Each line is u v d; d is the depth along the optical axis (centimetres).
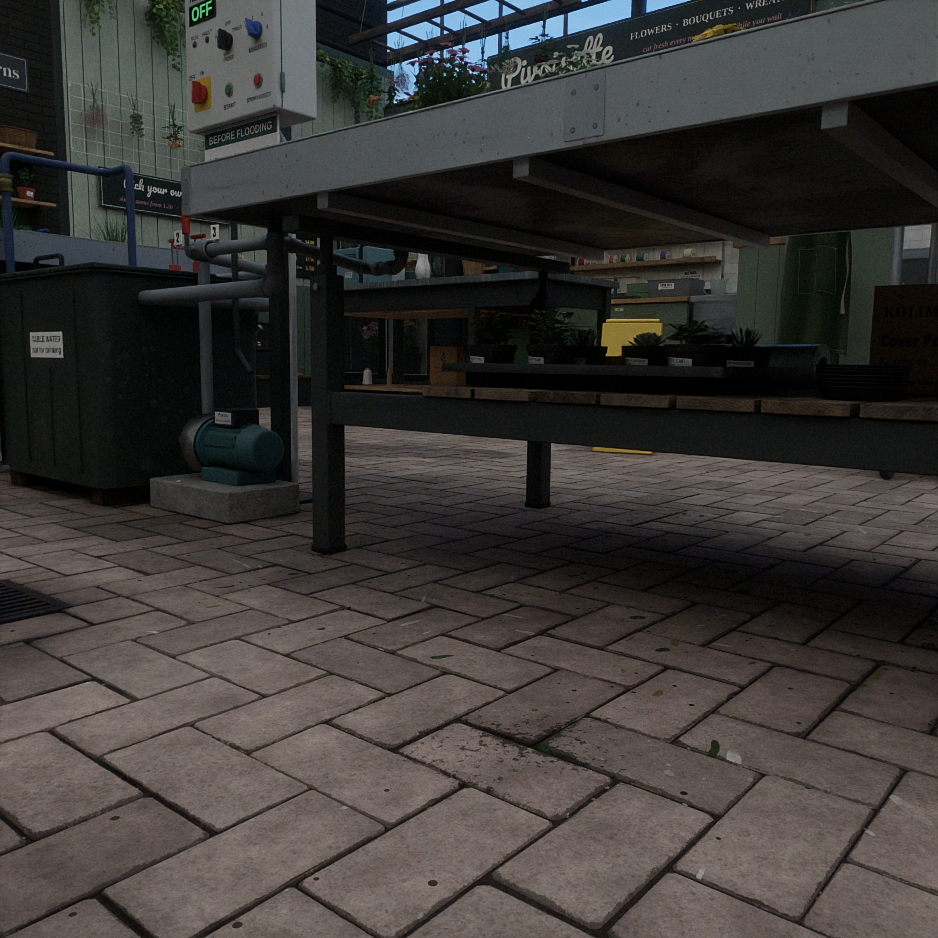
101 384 220.0
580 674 110.6
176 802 76.9
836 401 111.6
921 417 102.0
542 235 204.7
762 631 128.5
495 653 117.3
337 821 74.0
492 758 86.5
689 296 645.7
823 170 132.8
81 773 81.9
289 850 69.6
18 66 612.2
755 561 174.4
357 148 145.7
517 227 193.1
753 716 97.4
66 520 208.3
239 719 94.7
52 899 63.0
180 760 84.9
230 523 205.5
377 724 94.0
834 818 75.7
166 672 108.7
